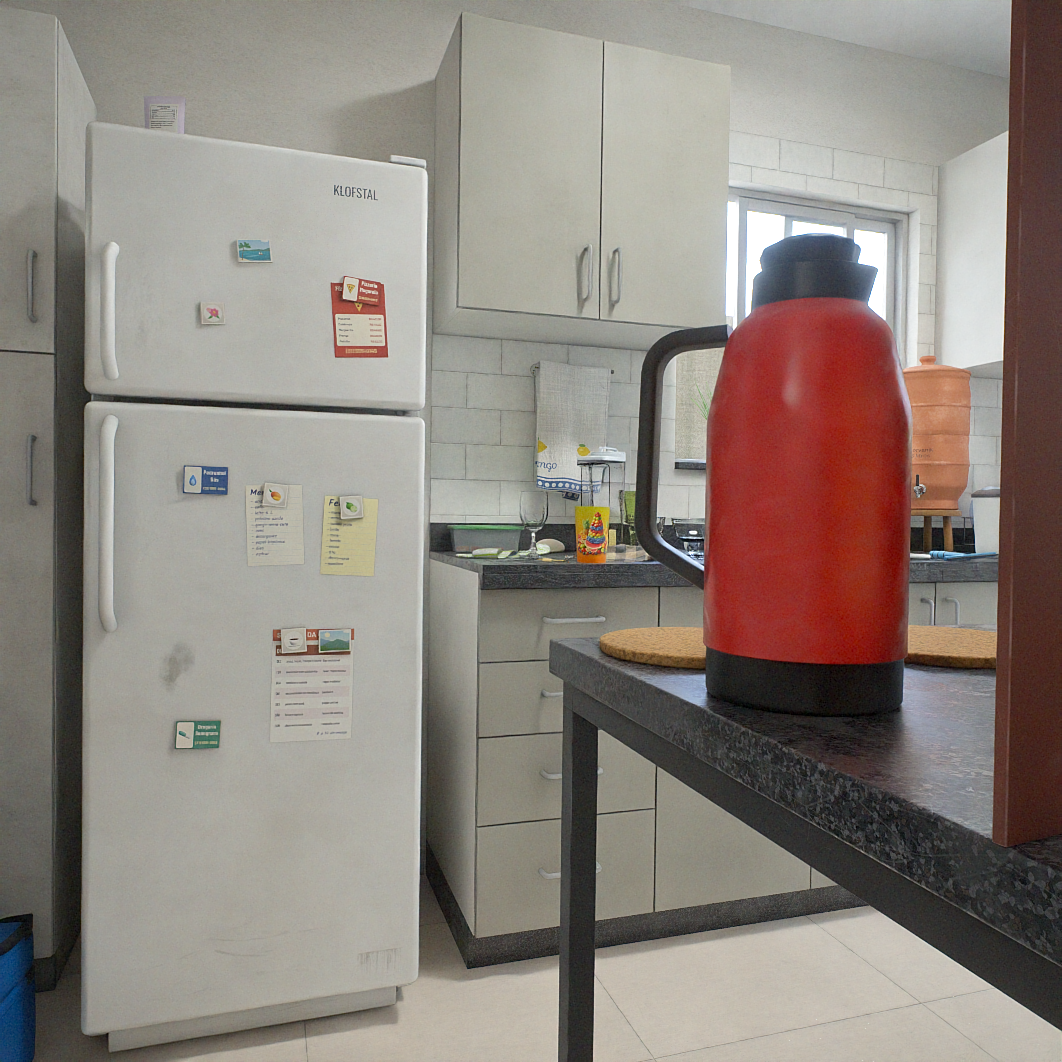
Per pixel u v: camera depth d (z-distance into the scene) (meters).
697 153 2.172
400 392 1.604
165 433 1.478
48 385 1.649
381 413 1.666
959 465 2.505
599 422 2.366
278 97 2.162
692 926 2.005
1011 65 0.274
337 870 1.585
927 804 0.316
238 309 1.511
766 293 0.487
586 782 0.699
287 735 1.552
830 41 2.675
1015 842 0.276
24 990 1.467
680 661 0.590
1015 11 0.273
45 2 1.995
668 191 2.149
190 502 1.493
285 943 1.558
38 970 1.724
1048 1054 1.571
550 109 2.046
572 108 2.064
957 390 2.499
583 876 0.700
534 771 1.803
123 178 1.450
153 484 1.474
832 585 0.446
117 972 1.471
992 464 2.906
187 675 1.497
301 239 1.543
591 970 0.704
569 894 0.698
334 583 1.573
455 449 2.319
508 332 2.262
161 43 2.075
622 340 2.345
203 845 1.511
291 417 1.544
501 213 2.013
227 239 1.503
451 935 1.981
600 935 1.931
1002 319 2.557
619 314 2.113
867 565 0.448
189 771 1.501
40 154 1.637
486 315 2.070
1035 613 0.278
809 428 0.447
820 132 2.670
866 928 2.043
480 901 1.771
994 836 0.278
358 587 1.587
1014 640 0.274
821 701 0.450
